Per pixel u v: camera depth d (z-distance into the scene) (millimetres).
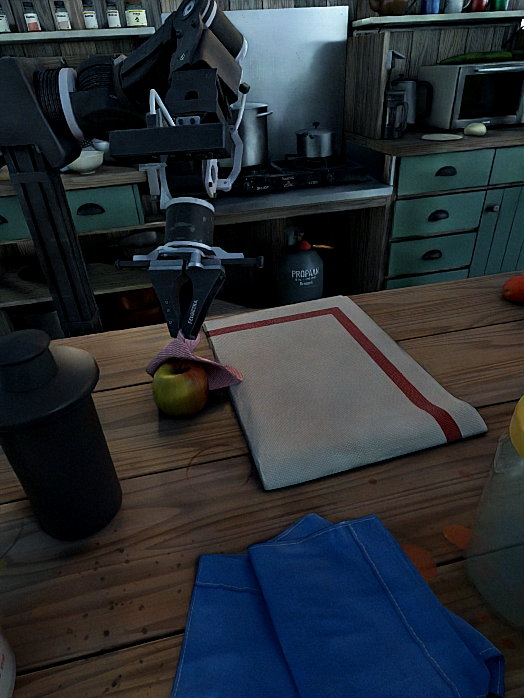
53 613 324
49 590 338
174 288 509
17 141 683
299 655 283
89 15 1739
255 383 535
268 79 2112
